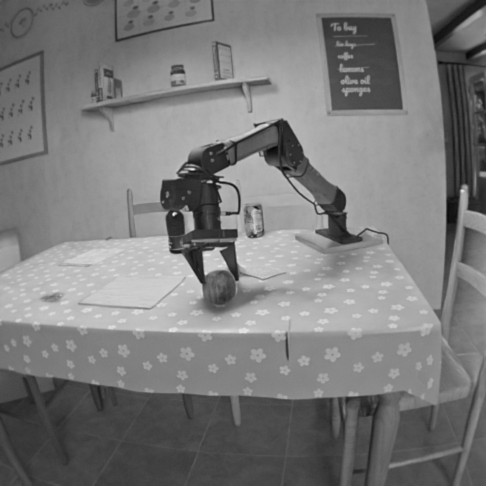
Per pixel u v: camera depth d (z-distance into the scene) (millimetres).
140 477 1217
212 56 2022
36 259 1352
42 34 2132
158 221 2324
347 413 886
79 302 860
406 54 1831
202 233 790
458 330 2019
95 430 1484
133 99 2022
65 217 2433
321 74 1952
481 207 5076
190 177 822
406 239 2098
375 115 1959
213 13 1939
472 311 2217
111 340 727
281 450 1334
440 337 615
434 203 2017
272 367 677
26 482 1065
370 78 1898
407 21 1774
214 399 1705
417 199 2031
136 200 2315
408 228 2081
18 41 2169
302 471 1210
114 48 2092
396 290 785
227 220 2251
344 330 644
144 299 857
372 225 2115
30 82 2222
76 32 2097
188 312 780
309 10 1861
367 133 1992
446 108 5050
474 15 2785
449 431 1252
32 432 1431
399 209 2064
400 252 2123
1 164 2413
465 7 2866
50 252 1448
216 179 821
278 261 1072
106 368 745
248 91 1963
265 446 1366
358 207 2104
